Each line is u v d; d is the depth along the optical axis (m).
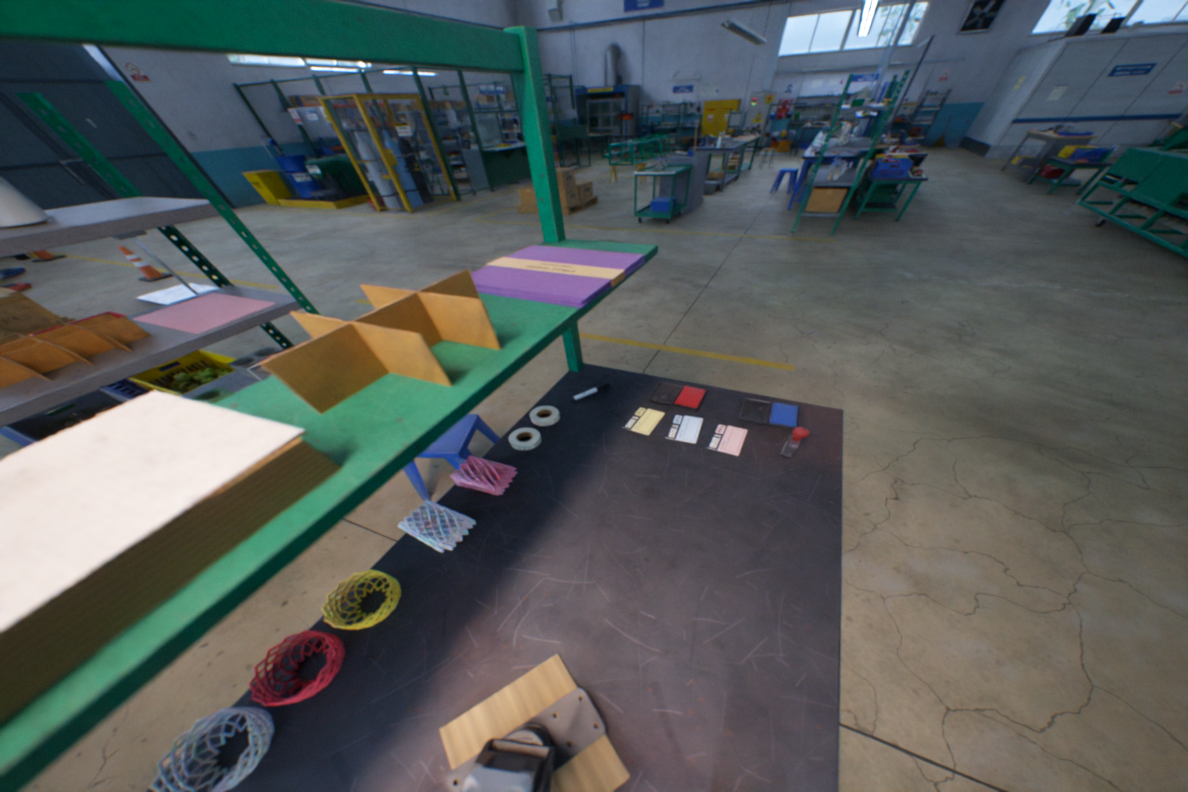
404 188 7.252
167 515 0.231
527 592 0.666
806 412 1.013
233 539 0.267
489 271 0.669
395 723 0.530
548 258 0.713
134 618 0.231
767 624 0.610
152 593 0.235
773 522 0.755
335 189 7.942
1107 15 8.234
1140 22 8.058
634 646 0.593
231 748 0.516
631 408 1.058
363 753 0.506
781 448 0.914
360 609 0.656
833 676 0.552
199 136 7.290
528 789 0.367
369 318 0.400
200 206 1.146
